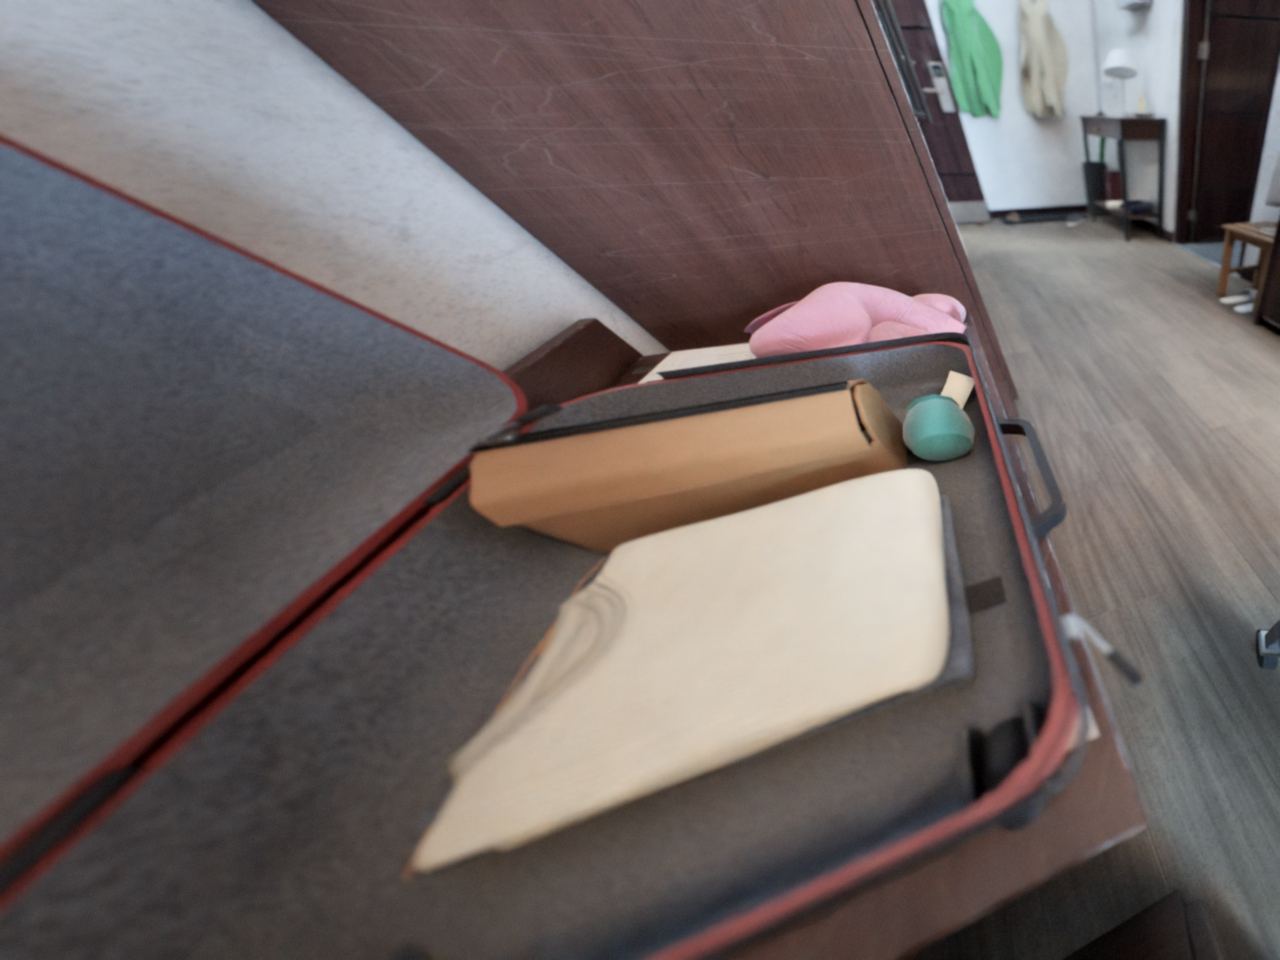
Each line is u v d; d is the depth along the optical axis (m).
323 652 0.239
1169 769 0.607
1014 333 1.763
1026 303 2.031
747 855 0.223
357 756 0.237
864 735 0.267
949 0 2.494
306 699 0.229
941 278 0.904
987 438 0.494
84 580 0.236
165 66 0.372
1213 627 0.774
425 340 0.354
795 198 0.717
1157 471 1.103
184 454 0.281
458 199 0.559
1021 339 1.718
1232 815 0.568
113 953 0.169
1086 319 1.885
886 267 0.849
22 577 0.224
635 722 0.226
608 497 0.326
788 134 0.656
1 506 0.228
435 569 0.293
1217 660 0.728
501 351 0.540
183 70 0.380
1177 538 0.933
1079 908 0.501
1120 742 0.290
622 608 0.283
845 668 0.240
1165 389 1.424
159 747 0.256
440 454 0.346
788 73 0.610
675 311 0.773
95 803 0.177
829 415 0.371
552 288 0.638
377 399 0.364
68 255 0.264
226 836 0.197
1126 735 0.640
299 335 0.325
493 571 0.321
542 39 0.517
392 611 0.268
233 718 0.209
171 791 0.190
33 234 0.254
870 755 0.259
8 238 0.251
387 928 0.203
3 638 0.214
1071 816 0.258
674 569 0.300
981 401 0.426
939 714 0.276
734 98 0.609
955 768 0.253
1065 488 1.051
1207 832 0.555
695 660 0.250
